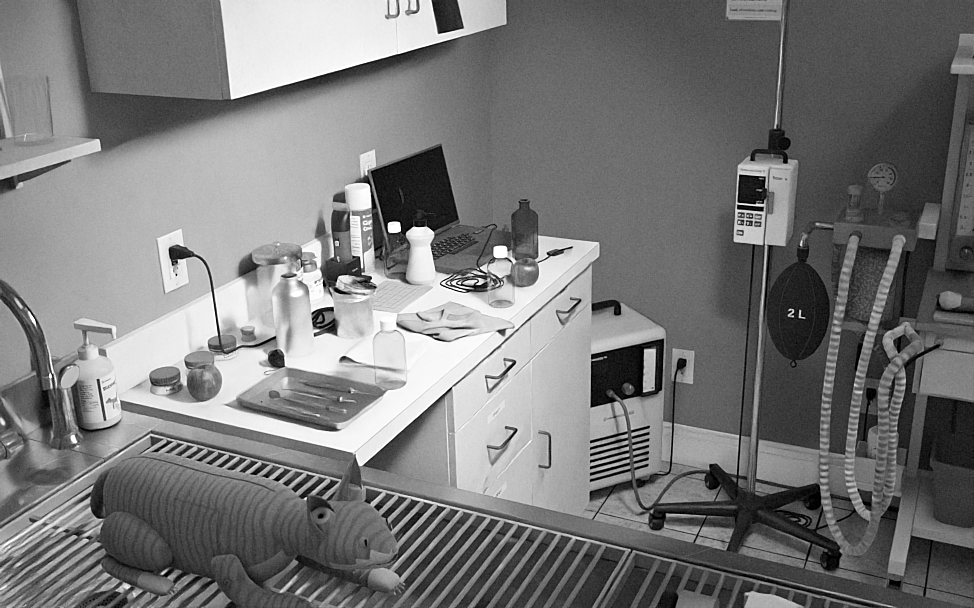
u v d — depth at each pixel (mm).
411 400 1928
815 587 1345
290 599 1301
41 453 1738
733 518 3145
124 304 1991
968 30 2672
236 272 2284
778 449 3282
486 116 3319
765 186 2559
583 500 3008
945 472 2718
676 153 3117
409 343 2151
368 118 2688
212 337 2145
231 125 2205
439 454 2190
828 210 2977
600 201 3276
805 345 2659
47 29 1747
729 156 3050
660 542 1448
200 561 1357
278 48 1815
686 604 1110
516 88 3274
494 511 1534
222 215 2216
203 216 2162
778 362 3195
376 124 2727
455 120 3129
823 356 3127
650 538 1458
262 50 1776
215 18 1680
